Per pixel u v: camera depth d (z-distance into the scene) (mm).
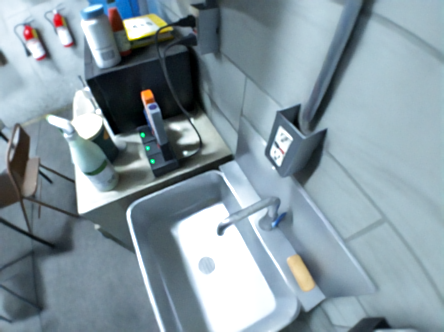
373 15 179
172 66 661
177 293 631
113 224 732
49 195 1615
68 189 1655
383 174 243
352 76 237
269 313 594
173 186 654
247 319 586
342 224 348
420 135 183
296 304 458
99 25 485
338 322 453
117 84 619
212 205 819
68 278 1239
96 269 1289
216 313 597
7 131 2114
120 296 1198
